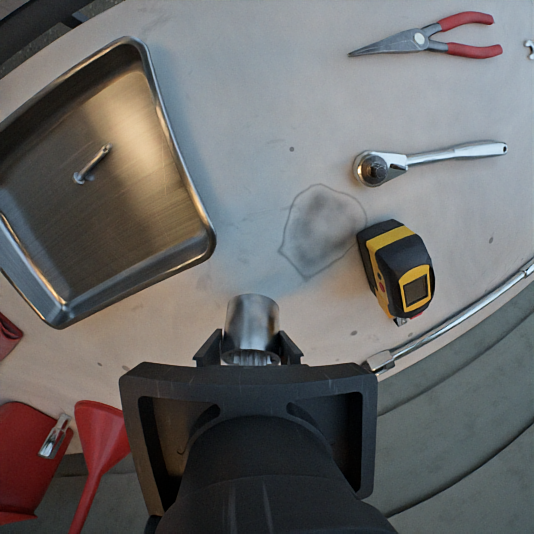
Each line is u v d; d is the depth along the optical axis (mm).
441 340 367
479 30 168
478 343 369
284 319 233
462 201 252
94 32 68
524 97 223
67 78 61
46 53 56
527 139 253
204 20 102
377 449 256
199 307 194
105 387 181
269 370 83
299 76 148
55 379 143
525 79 212
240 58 127
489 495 152
